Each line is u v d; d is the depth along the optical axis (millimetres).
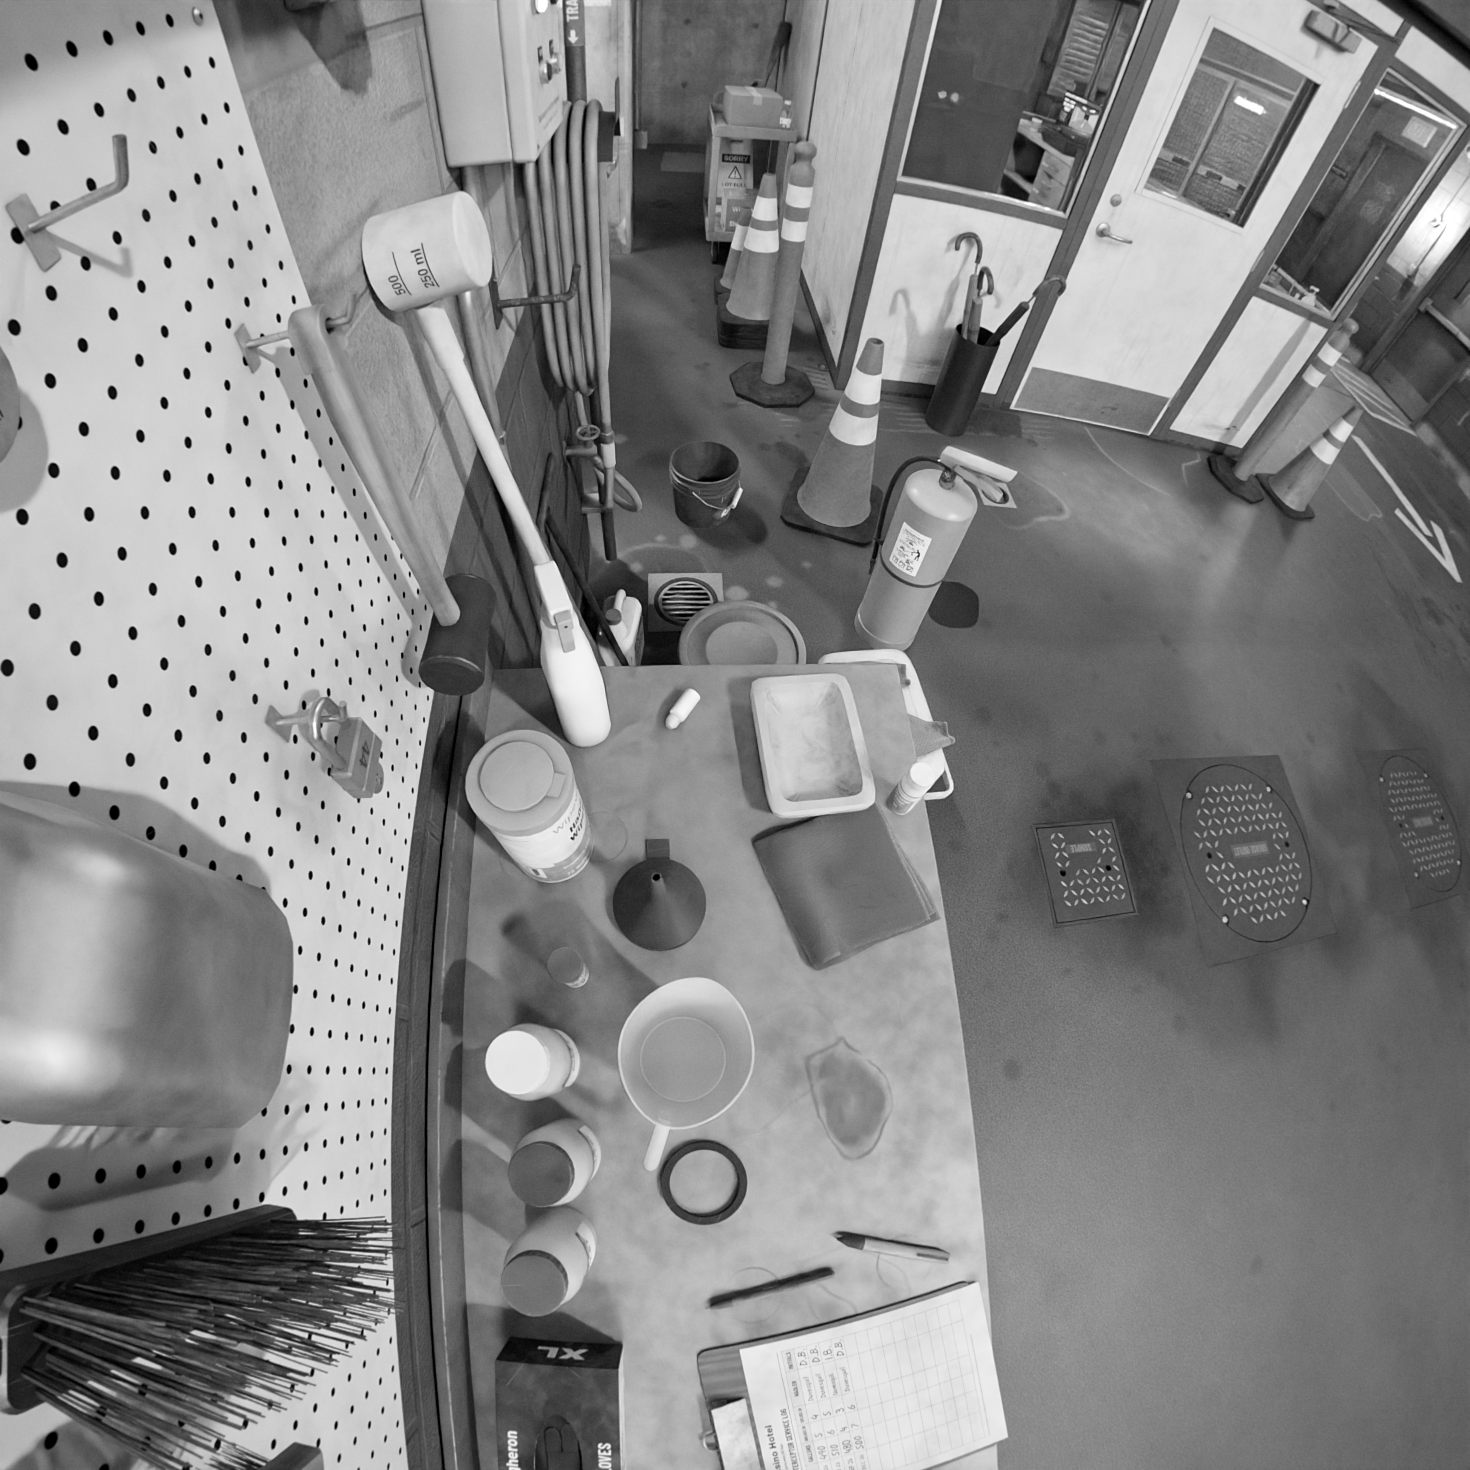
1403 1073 1481
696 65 4100
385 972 481
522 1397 443
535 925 730
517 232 893
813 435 2562
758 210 2325
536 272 953
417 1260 476
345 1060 394
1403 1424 915
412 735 573
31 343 137
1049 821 1836
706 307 3051
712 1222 592
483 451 651
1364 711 2203
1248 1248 1256
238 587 299
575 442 1737
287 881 349
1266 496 2855
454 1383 444
